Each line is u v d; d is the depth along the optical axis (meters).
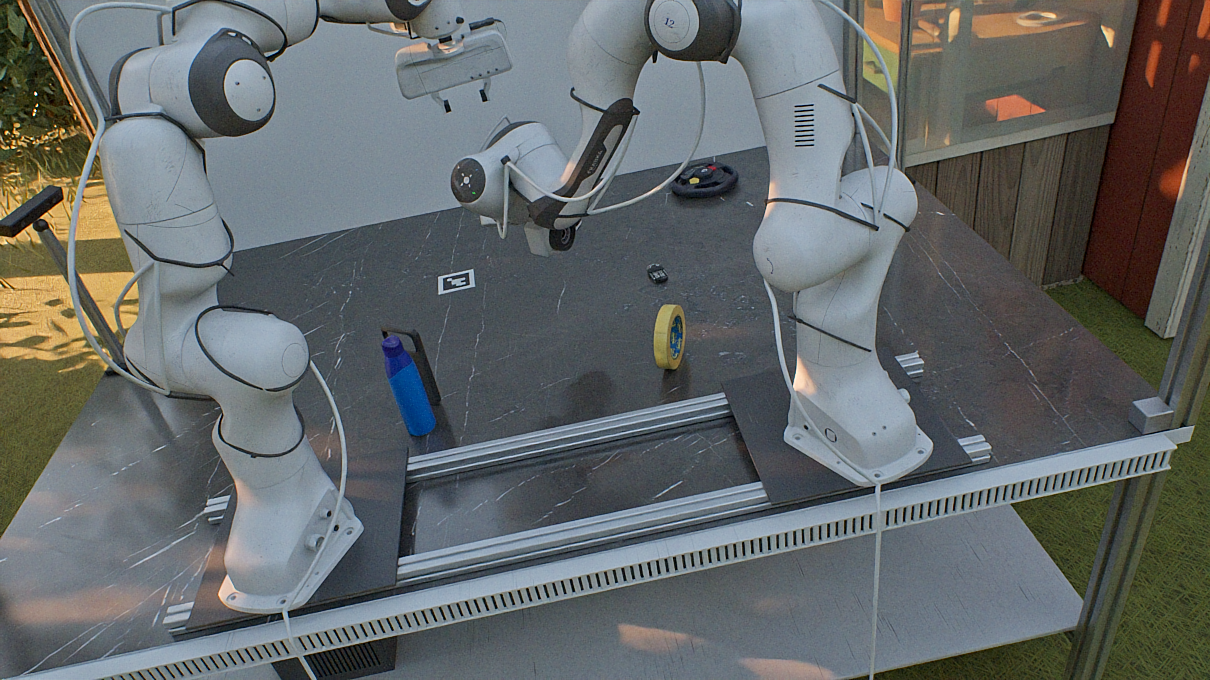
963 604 1.632
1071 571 1.938
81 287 1.704
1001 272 1.609
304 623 1.166
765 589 1.730
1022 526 1.763
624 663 1.638
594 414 1.442
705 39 0.984
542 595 1.176
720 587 1.752
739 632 1.656
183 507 1.404
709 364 1.509
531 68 2.076
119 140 0.915
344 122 2.085
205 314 1.053
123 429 1.622
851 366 1.167
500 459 1.366
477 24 1.394
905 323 1.521
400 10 1.241
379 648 1.661
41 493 1.495
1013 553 1.711
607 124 1.172
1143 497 1.306
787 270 1.030
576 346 1.621
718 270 1.775
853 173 1.109
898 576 1.708
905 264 1.684
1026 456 1.214
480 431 1.451
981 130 2.543
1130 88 2.465
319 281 2.014
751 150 2.266
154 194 0.933
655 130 2.210
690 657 1.627
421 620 1.170
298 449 1.155
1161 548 1.952
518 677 1.648
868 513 1.176
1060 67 2.556
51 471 1.544
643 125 2.198
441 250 2.052
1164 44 2.303
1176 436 1.223
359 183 2.177
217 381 1.018
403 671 1.700
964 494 1.181
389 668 1.699
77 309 0.871
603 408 1.452
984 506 1.203
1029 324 1.465
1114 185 2.623
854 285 1.128
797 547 1.195
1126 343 2.565
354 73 2.024
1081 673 1.576
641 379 1.503
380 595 1.183
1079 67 2.538
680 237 1.921
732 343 1.551
